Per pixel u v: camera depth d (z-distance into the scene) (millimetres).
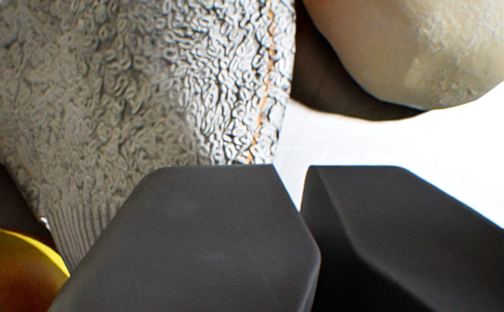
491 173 280
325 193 141
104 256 124
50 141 195
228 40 169
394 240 130
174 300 117
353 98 275
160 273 122
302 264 124
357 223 133
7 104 202
